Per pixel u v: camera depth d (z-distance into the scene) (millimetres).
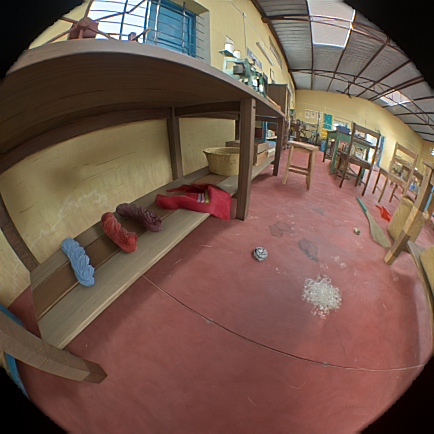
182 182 992
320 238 805
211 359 360
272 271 645
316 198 1254
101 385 215
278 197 1246
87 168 583
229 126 1618
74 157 499
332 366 263
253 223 946
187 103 732
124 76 198
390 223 753
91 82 161
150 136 849
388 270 509
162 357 356
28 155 254
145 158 884
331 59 2045
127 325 434
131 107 564
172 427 149
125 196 850
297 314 464
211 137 1405
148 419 159
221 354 374
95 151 588
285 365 316
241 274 642
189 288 589
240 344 400
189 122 1086
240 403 229
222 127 1505
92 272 357
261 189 1378
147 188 983
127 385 248
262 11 859
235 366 337
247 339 417
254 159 1283
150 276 631
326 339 353
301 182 1588
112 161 697
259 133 1830
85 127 439
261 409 202
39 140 276
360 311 395
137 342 387
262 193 1306
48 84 75
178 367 333
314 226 905
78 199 588
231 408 217
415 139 2598
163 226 600
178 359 356
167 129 939
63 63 56
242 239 828
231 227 917
